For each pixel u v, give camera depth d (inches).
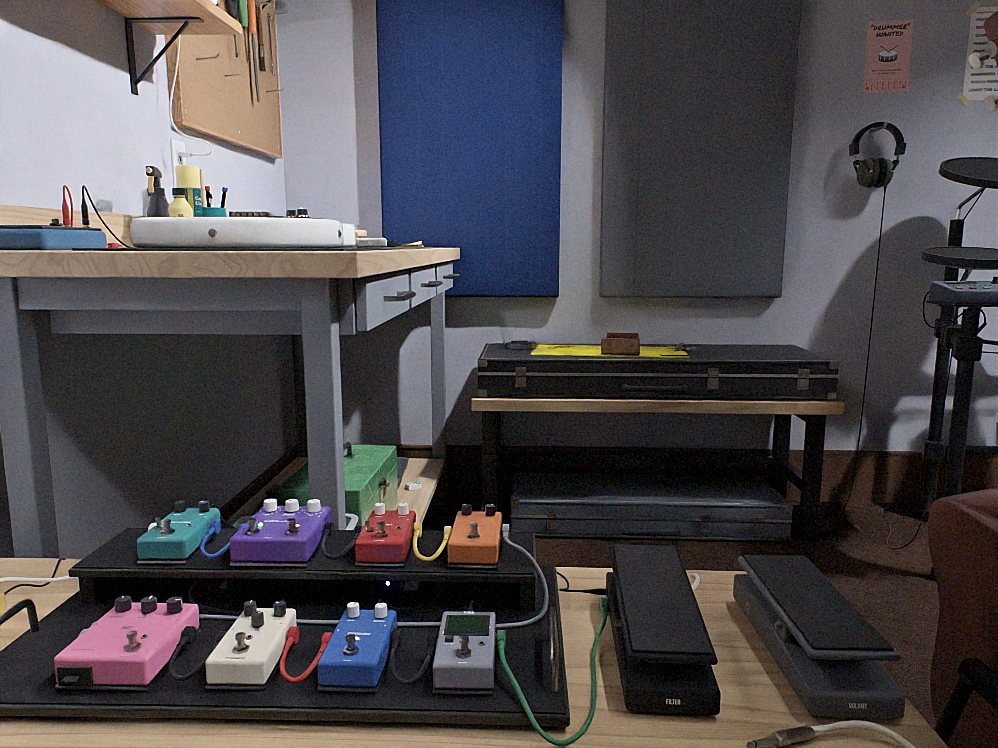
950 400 103.90
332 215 104.07
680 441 106.84
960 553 36.11
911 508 104.26
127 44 63.68
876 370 103.73
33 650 32.94
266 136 93.80
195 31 67.15
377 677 29.54
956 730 40.43
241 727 28.89
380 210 103.61
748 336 103.86
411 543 38.01
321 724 29.03
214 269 42.67
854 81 97.71
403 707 28.67
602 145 100.43
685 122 97.62
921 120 98.08
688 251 100.33
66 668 29.58
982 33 95.99
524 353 94.19
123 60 63.20
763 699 30.60
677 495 94.71
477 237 101.48
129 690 29.92
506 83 97.97
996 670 35.37
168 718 29.49
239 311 46.38
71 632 34.41
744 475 106.76
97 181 59.44
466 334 105.88
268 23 94.48
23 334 45.62
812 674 30.09
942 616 39.13
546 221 100.67
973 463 104.77
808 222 100.92
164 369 70.23
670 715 29.54
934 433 97.48
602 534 93.05
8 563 43.90
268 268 42.50
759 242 99.67
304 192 103.75
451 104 98.77
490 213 100.85
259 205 94.21
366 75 100.73
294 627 32.38
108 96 60.98
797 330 103.38
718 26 95.50
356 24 99.72
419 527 37.99
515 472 104.19
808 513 92.08
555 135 98.80
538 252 101.40
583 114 100.10
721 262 100.35
